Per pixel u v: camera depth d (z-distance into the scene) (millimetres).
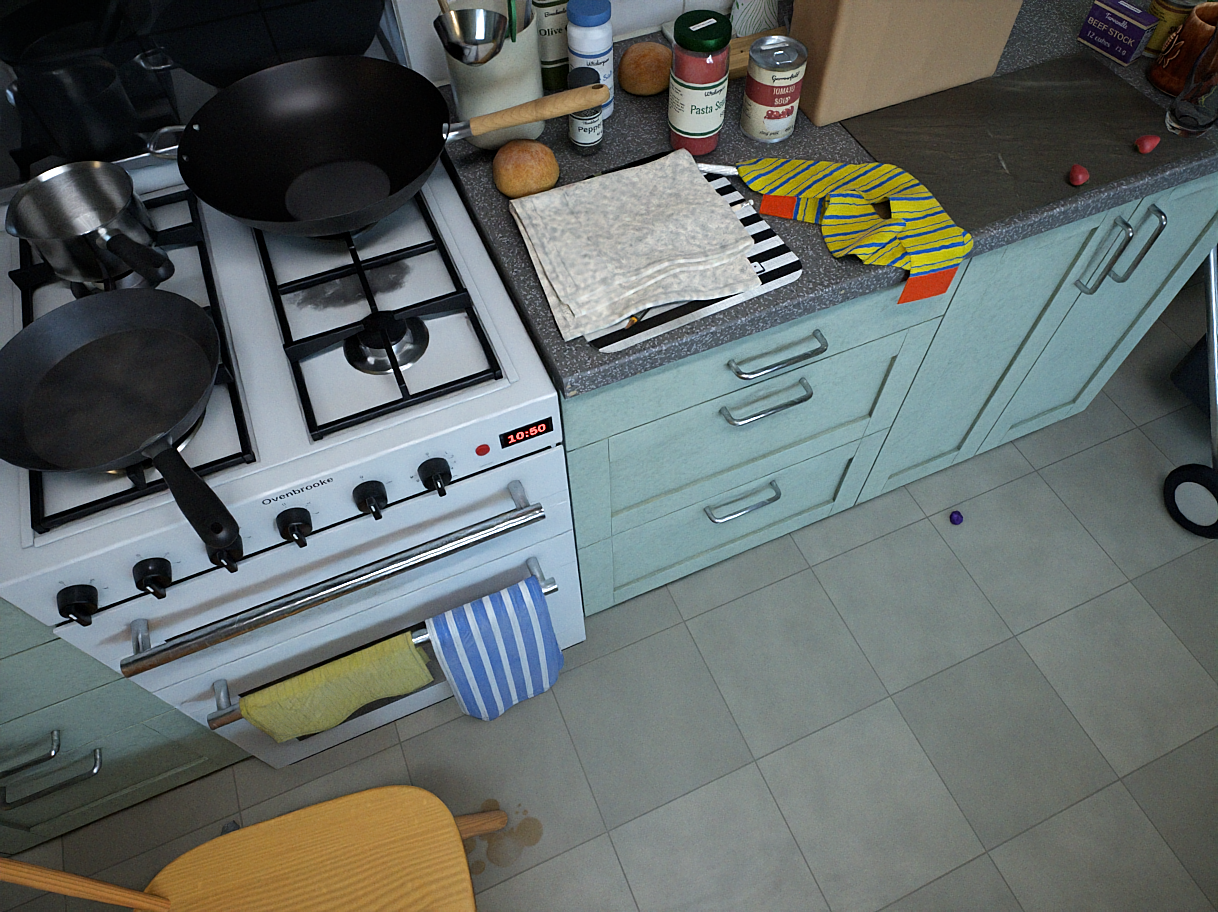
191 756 1331
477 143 1114
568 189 1037
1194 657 1649
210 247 1055
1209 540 1794
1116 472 1892
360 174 1064
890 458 1549
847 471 1514
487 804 1506
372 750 1560
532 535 1147
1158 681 1623
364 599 1094
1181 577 1746
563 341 930
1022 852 1456
